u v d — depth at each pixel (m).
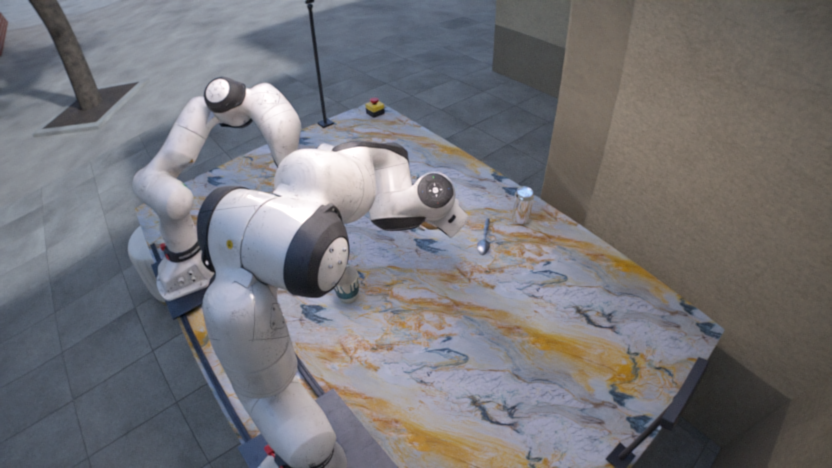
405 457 0.992
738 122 1.126
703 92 1.180
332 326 1.275
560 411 1.059
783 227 1.136
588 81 1.525
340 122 2.112
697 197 1.378
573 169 1.795
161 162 1.147
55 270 2.684
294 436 0.635
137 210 1.689
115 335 2.297
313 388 1.108
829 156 0.950
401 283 1.387
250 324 0.515
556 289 1.350
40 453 1.737
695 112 1.239
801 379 1.271
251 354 0.535
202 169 3.500
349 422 1.034
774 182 1.105
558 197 1.938
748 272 1.311
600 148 1.635
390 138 1.991
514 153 3.520
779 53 0.936
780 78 0.962
